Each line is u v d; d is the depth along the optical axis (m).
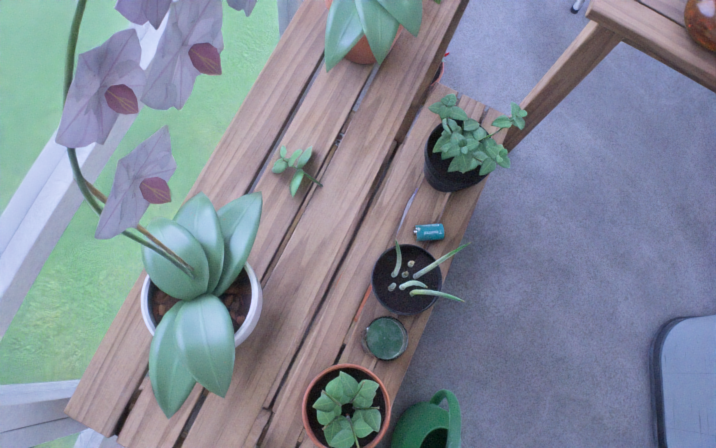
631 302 1.553
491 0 1.771
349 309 1.050
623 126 1.700
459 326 1.485
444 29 0.790
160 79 0.205
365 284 1.065
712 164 1.703
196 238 0.534
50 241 0.497
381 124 0.741
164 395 0.506
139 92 0.256
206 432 0.620
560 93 1.211
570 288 1.545
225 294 0.569
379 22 0.620
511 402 1.447
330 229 0.696
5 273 0.461
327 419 0.845
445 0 0.803
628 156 1.674
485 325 1.493
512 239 1.565
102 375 0.624
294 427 0.985
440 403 1.428
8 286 0.459
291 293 0.670
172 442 0.613
